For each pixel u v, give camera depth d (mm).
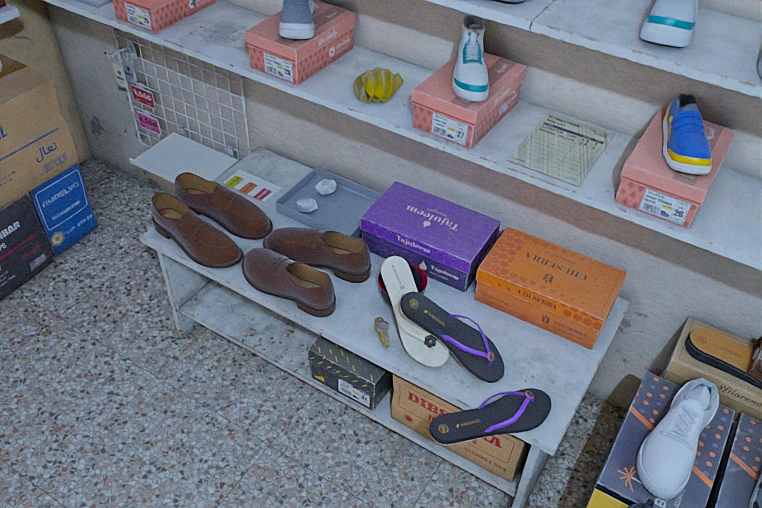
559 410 1492
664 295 1683
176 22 1788
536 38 1478
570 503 1773
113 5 1772
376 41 1702
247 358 2066
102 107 2504
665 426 1427
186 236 1755
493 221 1758
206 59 1683
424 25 1604
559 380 1548
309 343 1949
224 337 2119
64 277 2275
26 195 2129
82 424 1891
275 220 1898
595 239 1695
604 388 1974
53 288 2240
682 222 1274
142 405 1939
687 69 1116
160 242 1823
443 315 1544
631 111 1460
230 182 2007
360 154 1953
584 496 1787
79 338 2099
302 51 1547
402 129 1483
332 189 1958
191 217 1771
